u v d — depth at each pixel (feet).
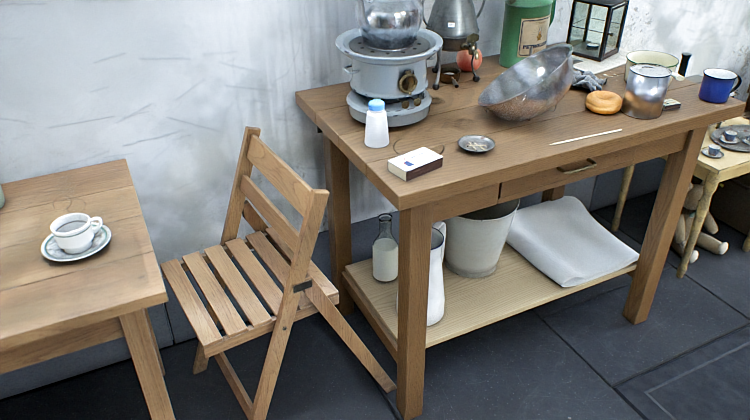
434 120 5.331
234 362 6.662
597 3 6.239
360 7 4.653
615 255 6.893
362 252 7.454
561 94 4.934
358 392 6.305
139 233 4.500
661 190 6.234
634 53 6.071
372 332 7.029
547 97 4.868
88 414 6.101
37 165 5.264
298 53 5.811
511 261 6.890
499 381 6.410
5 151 5.095
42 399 6.261
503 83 5.561
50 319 3.741
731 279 7.764
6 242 4.419
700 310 7.292
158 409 4.652
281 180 5.061
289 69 5.851
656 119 5.308
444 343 6.874
